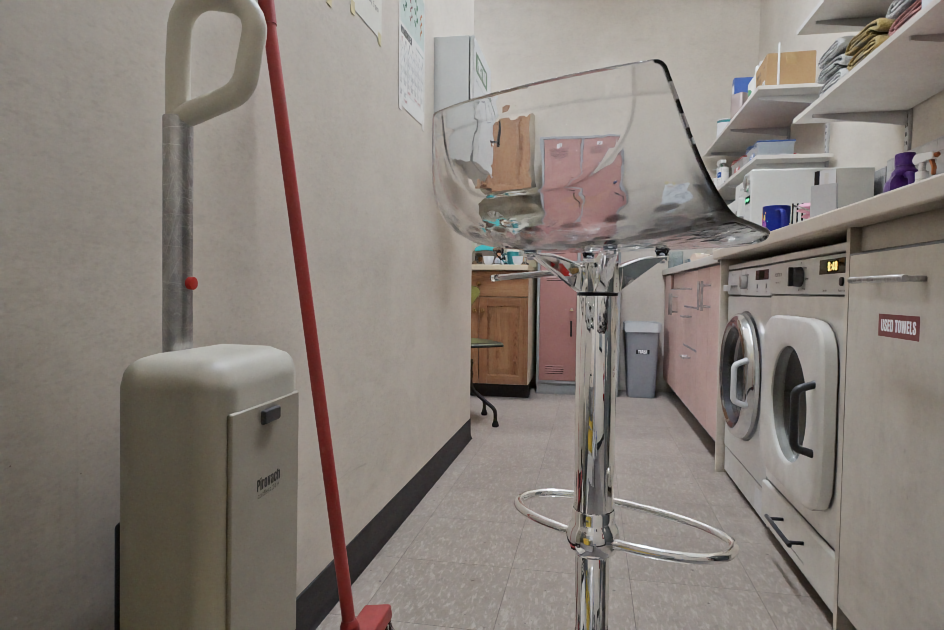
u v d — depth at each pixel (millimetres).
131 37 773
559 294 4257
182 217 724
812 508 1382
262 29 705
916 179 1805
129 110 772
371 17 1584
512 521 1917
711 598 1450
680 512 2013
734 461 2293
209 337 941
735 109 3517
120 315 763
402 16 1835
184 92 721
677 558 805
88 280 714
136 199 786
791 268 1560
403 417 1924
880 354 1085
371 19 1584
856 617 1163
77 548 706
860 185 2375
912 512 969
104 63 731
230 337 995
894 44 1606
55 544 677
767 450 1709
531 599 1434
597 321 835
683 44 4341
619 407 3828
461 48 2187
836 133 2854
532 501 2101
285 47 1154
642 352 4154
